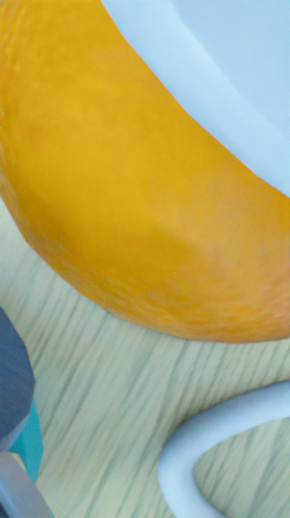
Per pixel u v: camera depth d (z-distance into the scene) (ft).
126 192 0.532
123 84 0.517
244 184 0.521
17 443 0.676
